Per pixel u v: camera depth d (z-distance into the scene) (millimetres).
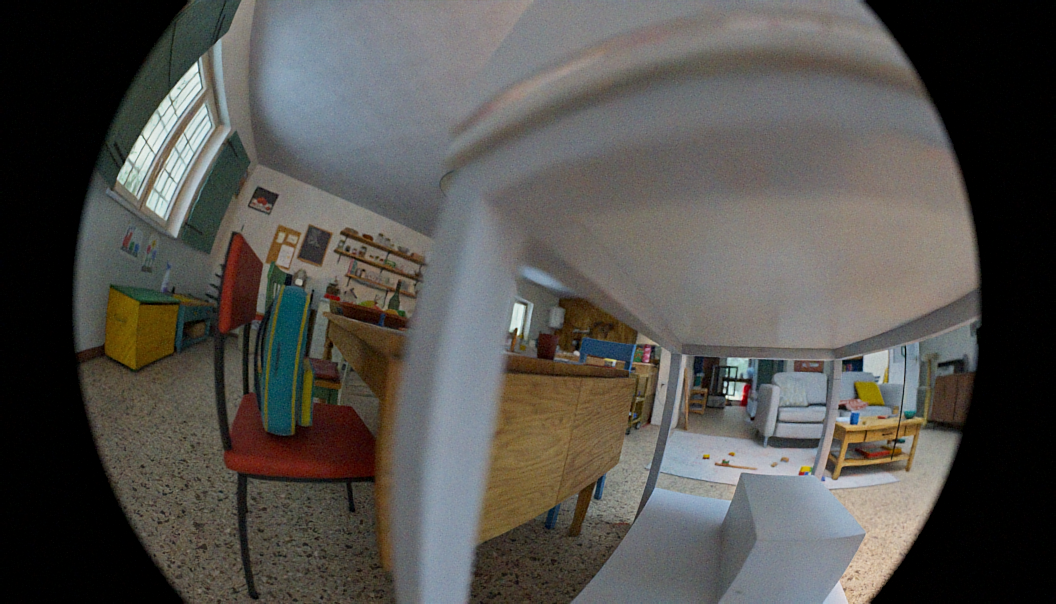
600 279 250
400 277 4062
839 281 154
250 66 599
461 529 115
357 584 297
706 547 388
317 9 470
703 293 327
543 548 677
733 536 323
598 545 698
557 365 567
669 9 59
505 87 128
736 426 2742
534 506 466
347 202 3266
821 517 152
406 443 120
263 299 2342
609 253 272
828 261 137
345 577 301
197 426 406
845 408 1068
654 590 278
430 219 3725
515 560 593
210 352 1156
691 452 1823
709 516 548
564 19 123
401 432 126
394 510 117
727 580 203
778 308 300
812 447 1277
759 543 193
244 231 2031
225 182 1208
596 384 658
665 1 61
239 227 1957
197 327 1079
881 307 138
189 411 425
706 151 68
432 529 101
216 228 1315
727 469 1330
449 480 114
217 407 189
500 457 396
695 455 1734
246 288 319
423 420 114
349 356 667
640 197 107
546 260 212
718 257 216
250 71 647
